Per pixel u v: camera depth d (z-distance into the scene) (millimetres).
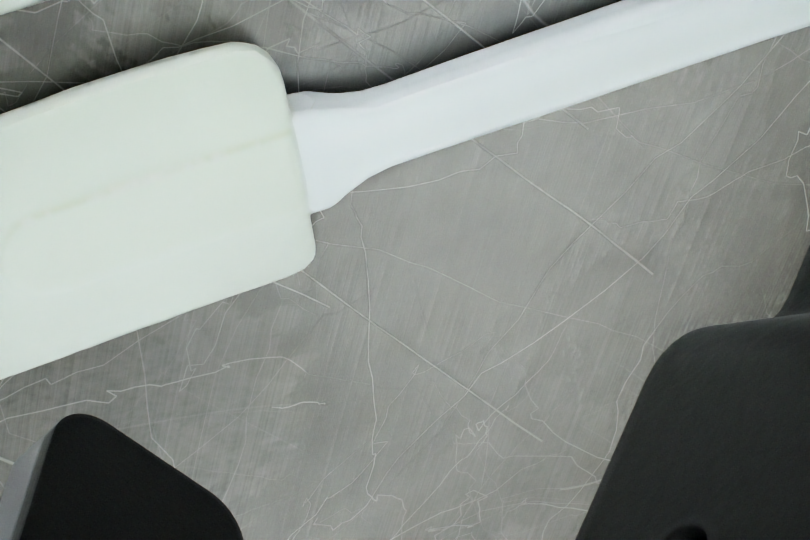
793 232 332
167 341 282
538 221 301
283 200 261
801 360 56
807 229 334
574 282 315
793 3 284
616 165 301
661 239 318
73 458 139
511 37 273
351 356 302
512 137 286
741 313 341
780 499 53
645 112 295
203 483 307
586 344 327
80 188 246
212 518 148
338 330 297
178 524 144
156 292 265
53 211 245
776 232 330
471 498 342
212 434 300
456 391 320
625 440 61
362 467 322
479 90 266
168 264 261
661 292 327
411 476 330
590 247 311
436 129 267
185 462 302
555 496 353
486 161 287
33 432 282
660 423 60
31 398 278
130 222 251
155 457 147
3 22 234
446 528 344
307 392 303
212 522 148
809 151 320
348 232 284
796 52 302
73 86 245
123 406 287
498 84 267
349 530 332
